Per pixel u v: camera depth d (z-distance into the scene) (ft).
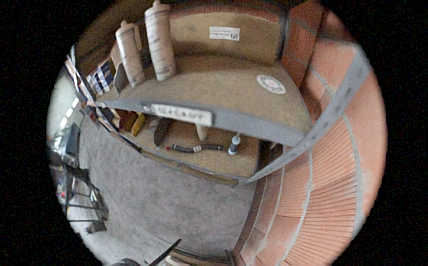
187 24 0.552
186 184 3.158
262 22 0.398
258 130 0.537
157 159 3.099
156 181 3.116
